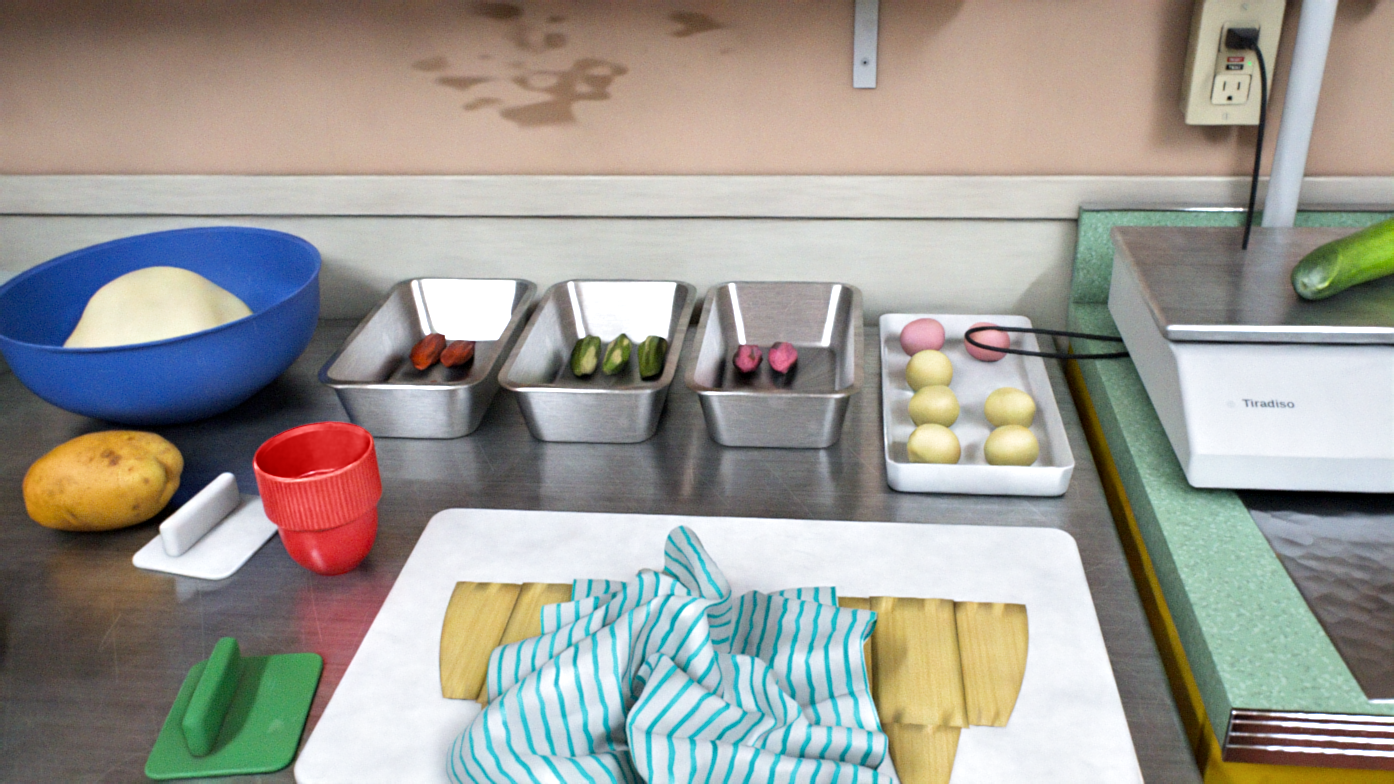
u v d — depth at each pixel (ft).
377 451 3.575
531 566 2.972
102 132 4.273
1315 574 2.709
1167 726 2.465
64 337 3.987
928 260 4.152
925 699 2.503
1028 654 2.621
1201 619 2.585
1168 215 3.903
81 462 3.131
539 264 4.320
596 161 4.121
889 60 3.860
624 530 3.098
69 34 4.121
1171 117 3.844
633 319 4.145
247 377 3.605
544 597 2.855
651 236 4.224
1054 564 2.907
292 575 3.035
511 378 3.543
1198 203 3.921
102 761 2.479
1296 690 2.382
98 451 3.156
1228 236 3.623
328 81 4.096
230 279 4.255
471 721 2.495
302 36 4.035
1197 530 2.877
